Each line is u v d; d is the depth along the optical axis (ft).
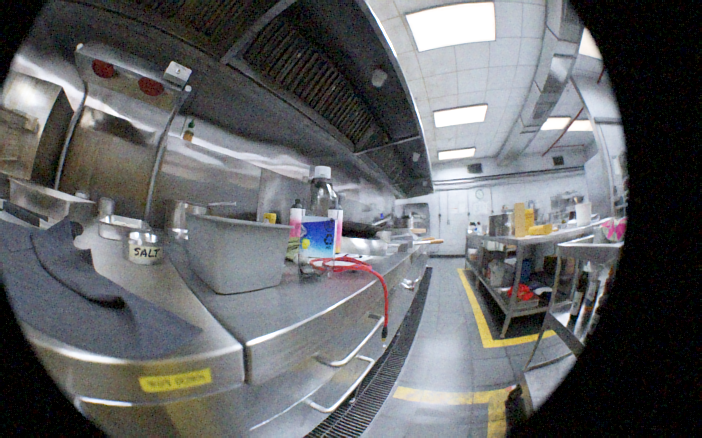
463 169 15.833
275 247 0.856
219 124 3.504
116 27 1.311
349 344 0.900
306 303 0.681
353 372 0.964
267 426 0.331
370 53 3.563
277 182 4.183
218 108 3.479
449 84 7.223
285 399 0.454
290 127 5.211
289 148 5.121
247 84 3.966
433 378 1.597
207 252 0.689
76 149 1.132
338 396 0.790
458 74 6.324
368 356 1.198
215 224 0.660
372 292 1.002
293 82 4.529
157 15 1.730
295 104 4.960
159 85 1.381
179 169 2.527
